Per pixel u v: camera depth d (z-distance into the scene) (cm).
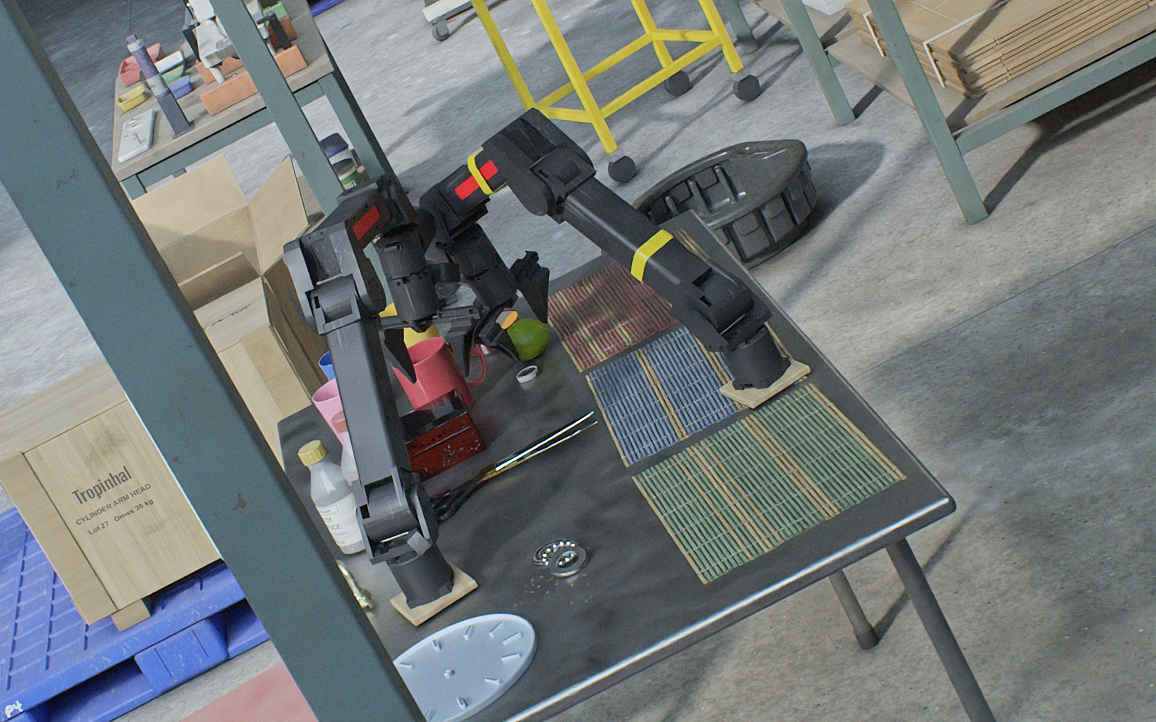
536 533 282.2
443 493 303.0
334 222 289.9
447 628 269.0
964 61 500.2
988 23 507.7
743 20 678.1
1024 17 500.4
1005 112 493.9
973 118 496.4
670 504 271.8
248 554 137.7
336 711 141.1
